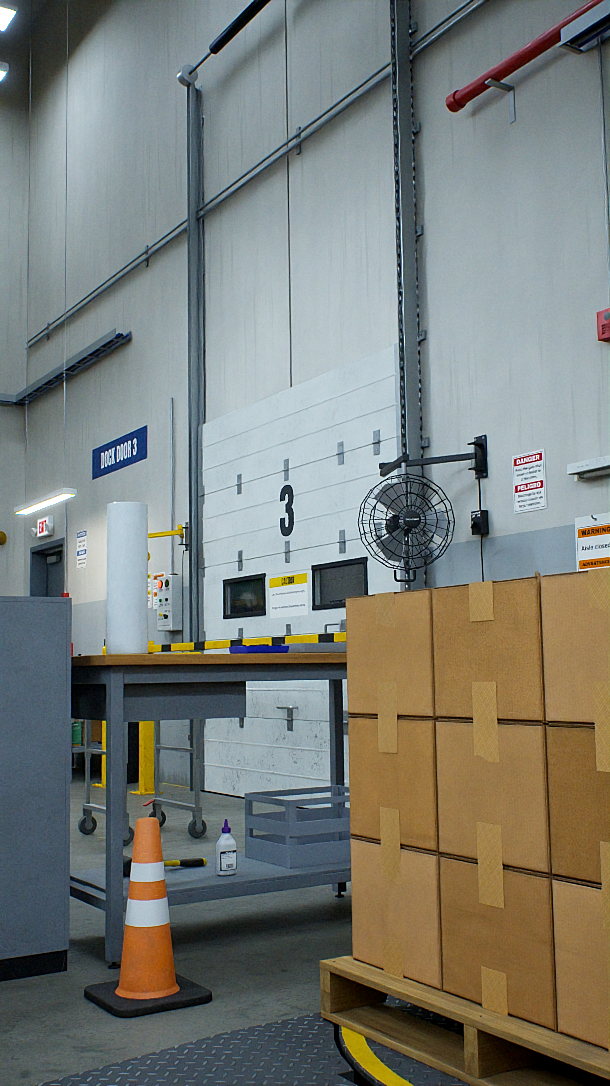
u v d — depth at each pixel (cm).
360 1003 251.8
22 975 314.8
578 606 198.9
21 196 1220.2
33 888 318.5
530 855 206.2
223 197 823.2
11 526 1177.0
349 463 663.8
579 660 198.2
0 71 628.2
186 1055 229.8
